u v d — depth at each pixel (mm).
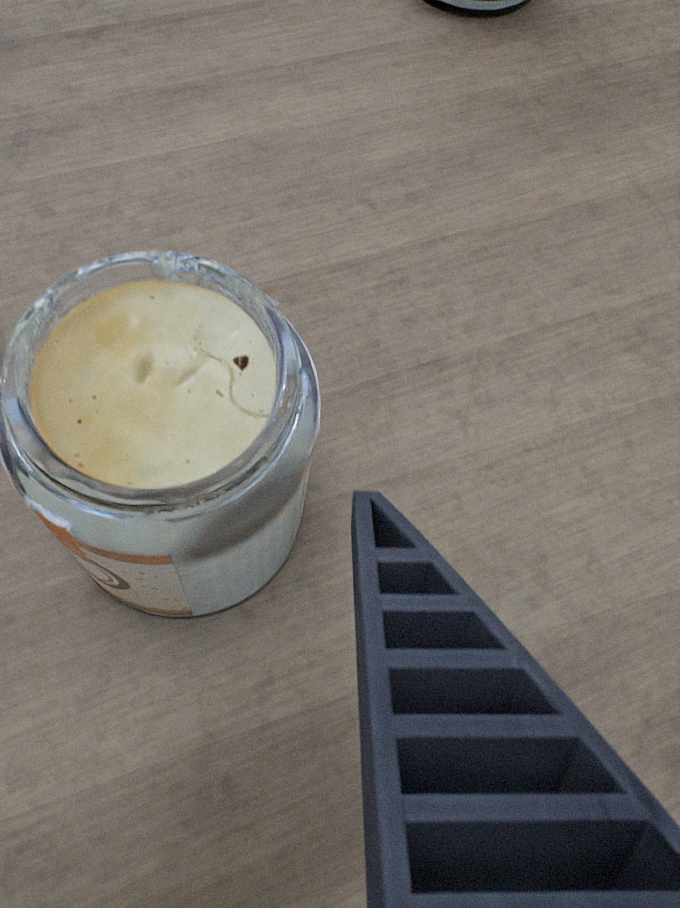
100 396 155
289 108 304
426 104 313
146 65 305
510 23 337
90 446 151
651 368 275
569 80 327
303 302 270
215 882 198
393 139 304
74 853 197
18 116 288
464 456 253
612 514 251
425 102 313
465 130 310
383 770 86
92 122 291
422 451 252
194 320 164
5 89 293
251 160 292
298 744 213
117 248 270
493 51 329
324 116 305
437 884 90
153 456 152
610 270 290
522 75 326
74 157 284
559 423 262
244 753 211
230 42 315
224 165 290
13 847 196
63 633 218
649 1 353
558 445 258
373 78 316
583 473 255
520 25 338
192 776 207
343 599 230
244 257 274
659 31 346
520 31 336
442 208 293
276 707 216
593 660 231
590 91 326
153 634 221
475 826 82
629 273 290
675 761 222
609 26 344
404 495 246
